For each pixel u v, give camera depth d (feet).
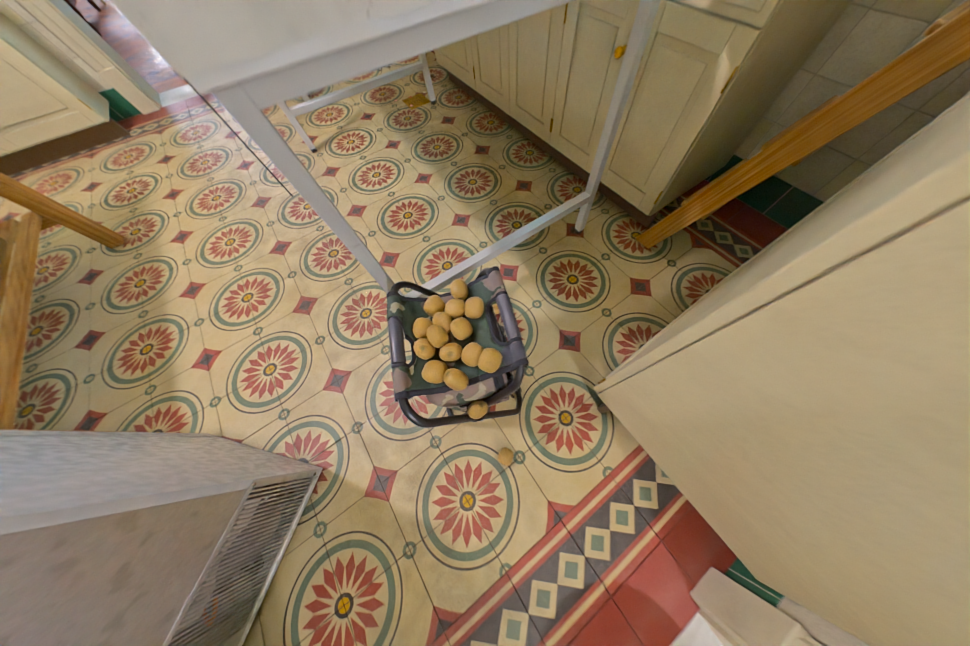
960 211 0.489
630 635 2.100
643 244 3.783
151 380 3.199
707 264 3.614
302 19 0.977
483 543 2.389
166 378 3.203
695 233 3.859
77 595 1.212
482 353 1.650
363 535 2.450
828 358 0.795
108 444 1.902
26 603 1.081
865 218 0.592
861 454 0.869
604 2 2.630
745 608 1.818
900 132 2.674
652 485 2.531
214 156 5.183
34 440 1.675
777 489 1.276
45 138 4.986
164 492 1.455
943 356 0.604
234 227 4.294
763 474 1.299
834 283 0.690
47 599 1.131
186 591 1.653
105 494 1.300
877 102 1.712
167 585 1.548
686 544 2.330
